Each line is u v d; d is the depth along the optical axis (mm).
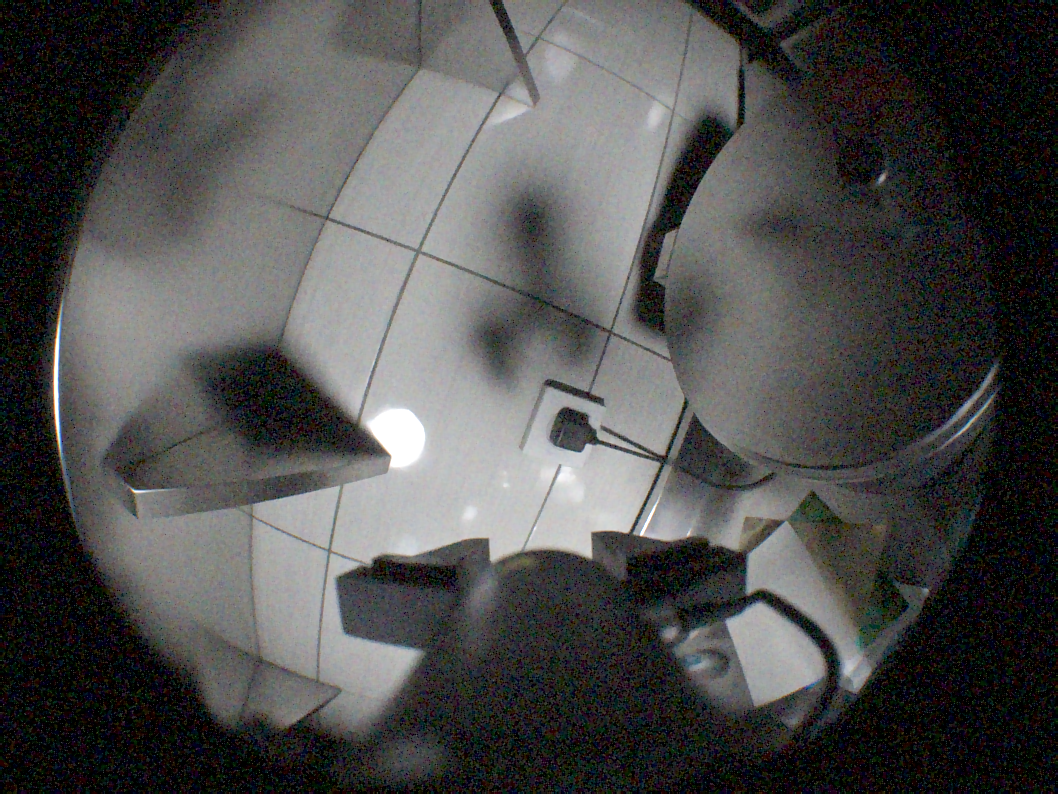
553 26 360
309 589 334
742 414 175
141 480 98
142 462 110
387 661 365
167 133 69
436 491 371
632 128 401
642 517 423
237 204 160
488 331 373
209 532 202
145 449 114
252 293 227
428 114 336
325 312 329
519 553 90
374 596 88
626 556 100
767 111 197
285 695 257
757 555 302
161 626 85
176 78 53
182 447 155
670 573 88
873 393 94
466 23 236
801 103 155
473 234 361
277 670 301
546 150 374
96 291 59
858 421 99
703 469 428
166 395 136
